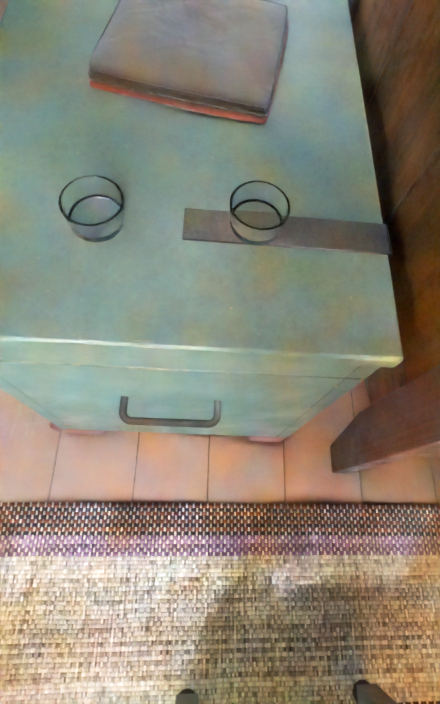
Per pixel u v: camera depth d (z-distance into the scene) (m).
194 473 0.773
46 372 0.428
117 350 0.338
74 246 0.359
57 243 0.358
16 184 0.379
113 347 0.332
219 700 0.641
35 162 0.390
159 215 0.380
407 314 0.561
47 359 0.391
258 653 0.672
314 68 0.482
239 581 0.706
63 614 0.665
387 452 0.574
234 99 0.420
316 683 0.664
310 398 0.500
